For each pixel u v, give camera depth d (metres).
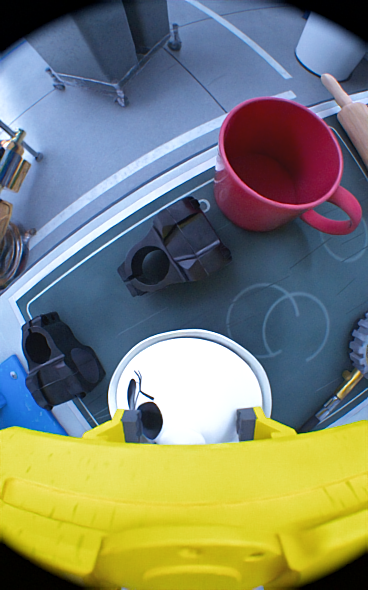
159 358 0.175
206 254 0.191
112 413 0.184
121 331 0.254
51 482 0.077
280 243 0.242
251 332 0.250
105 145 1.115
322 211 0.238
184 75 1.068
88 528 0.058
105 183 1.129
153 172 1.118
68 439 0.107
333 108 0.226
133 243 0.248
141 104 1.091
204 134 1.095
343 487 0.073
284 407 0.254
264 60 1.038
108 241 0.249
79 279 0.252
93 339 0.256
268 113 0.159
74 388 0.203
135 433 0.144
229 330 0.250
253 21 1.004
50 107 1.104
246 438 0.146
